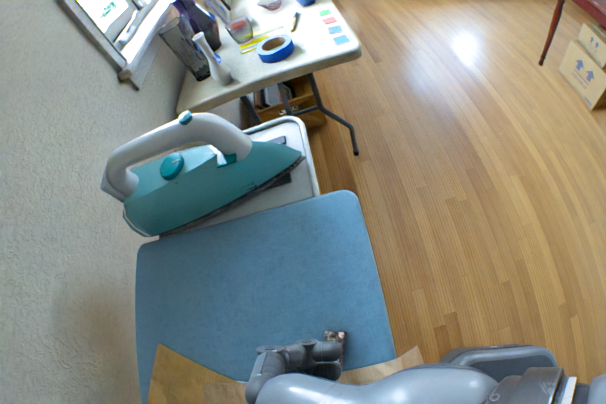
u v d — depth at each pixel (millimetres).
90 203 407
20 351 177
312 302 273
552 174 1000
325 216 312
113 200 471
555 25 954
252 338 270
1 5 159
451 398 54
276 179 359
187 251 344
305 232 310
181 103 762
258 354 142
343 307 262
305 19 799
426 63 1542
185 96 774
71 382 237
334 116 1096
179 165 318
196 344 282
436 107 1369
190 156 327
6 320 175
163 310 314
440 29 1678
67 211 348
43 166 306
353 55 666
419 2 1927
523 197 1015
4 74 211
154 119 673
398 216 1172
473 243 1016
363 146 1384
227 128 282
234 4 1081
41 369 197
